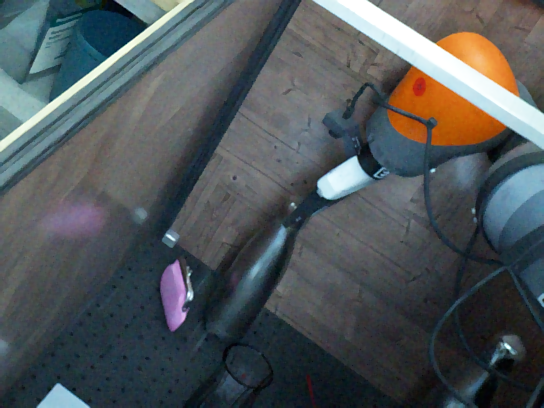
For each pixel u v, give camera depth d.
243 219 1.816
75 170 1.102
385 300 1.753
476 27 1.558
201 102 1.537
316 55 1.673
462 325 1.710
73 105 0.920
